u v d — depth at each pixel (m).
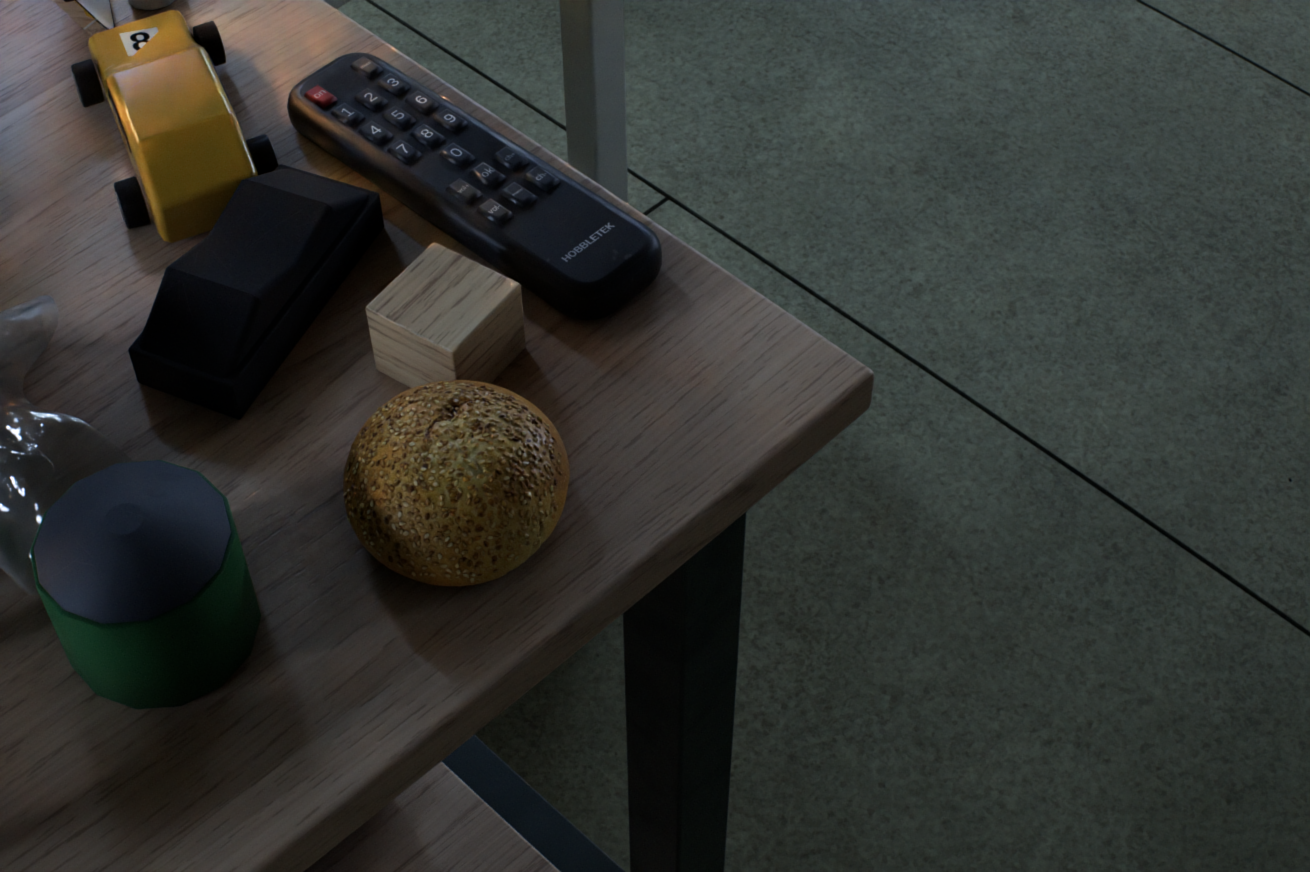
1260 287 1.678
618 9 1.529
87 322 0.666
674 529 0.595
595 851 1.022
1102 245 1.721
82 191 0.715
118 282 0.680
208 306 0.627
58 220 0.704
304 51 0.768
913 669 1.415
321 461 0.619
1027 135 1.829
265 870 0.519
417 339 0.615
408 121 0.706
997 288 1.687
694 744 0.791
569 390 0.636
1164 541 1.487
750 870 1.305
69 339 0.661
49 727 0.550
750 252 1.732
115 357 0.654
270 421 0.631
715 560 0.701
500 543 0.568
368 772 0.538
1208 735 1.361
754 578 1.480
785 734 1.381
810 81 1.894
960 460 1.553
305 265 0.647
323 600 0.580
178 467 0.559
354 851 1.021
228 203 0.661
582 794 1.353
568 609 0.576
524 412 0.591
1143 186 1.775
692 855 0.872
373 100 0.715
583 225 0.666
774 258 1.722
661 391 0.635
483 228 0.668
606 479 0.610
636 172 1.808
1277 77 1.888
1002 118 1.848
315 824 0.527
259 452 0.622
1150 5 1.972
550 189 0.680
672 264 0.676
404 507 0.567
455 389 0.594
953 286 1.690
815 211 1.763
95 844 0.523
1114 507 1.513
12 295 0.677
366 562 0.590
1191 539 1.487
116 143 0.733
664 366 0.642
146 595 0.524
